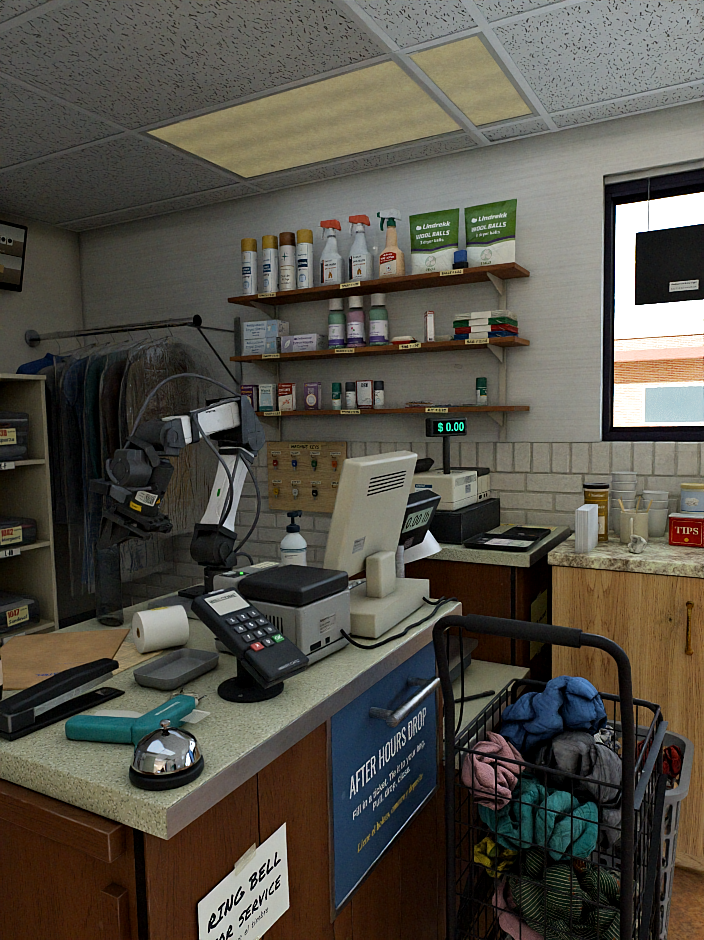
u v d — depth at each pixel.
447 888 1.264
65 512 3.115
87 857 0.825
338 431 2.909
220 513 1.508
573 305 2.412
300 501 3.013
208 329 2.961
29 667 1.163
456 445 2.664
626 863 1.094
